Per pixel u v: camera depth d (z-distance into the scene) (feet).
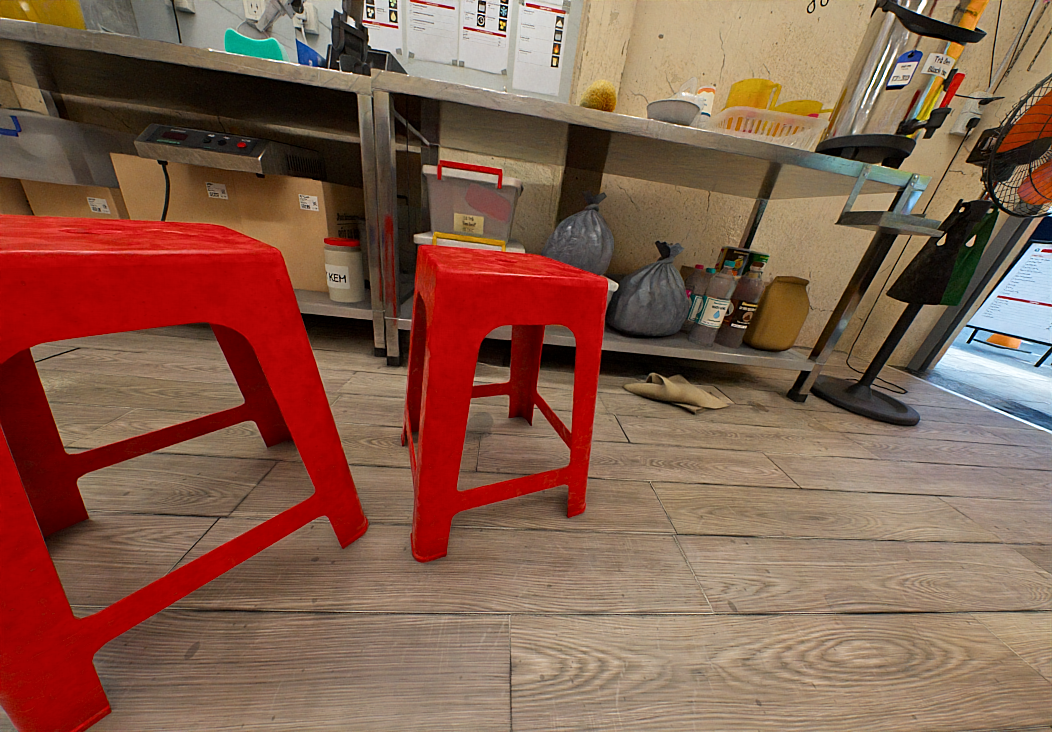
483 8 4.147
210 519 1.655
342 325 4.356
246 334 1.073
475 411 2.893
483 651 1.312
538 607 1.491
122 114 4.367
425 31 4.208
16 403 1.247
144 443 1.626
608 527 1.949
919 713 1.305
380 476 2.072
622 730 1.153
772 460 2.815
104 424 2.147
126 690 1.068
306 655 1.222
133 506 1.658
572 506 1.961
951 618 1.698
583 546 1.811
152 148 2.768
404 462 2.212
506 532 1.826
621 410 3.263
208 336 3.536
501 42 4.306
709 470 2.575
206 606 1.316
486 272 1.237
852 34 4.509
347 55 3.020
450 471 1.484
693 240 5.617
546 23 4.251
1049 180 2.924
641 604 1.564
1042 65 4.446
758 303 3.679
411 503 1.917
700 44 4.462
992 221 3.341
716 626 1.517
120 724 0.999
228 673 1.145
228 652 1.197
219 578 1.416
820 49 4.564
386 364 3.493
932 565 2.002
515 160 4.931
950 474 2.988
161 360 2.965
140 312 0.866
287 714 1.075
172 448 2.043
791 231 5.655
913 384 5.371
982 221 3.416
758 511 2.234
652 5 4.253
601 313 1.534
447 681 1.212
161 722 1.017
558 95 4.604
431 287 1.307
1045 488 2.984
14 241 0.772
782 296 3.721
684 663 1.365
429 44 4.268
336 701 1.121
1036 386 6.379
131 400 2.405
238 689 1.112
